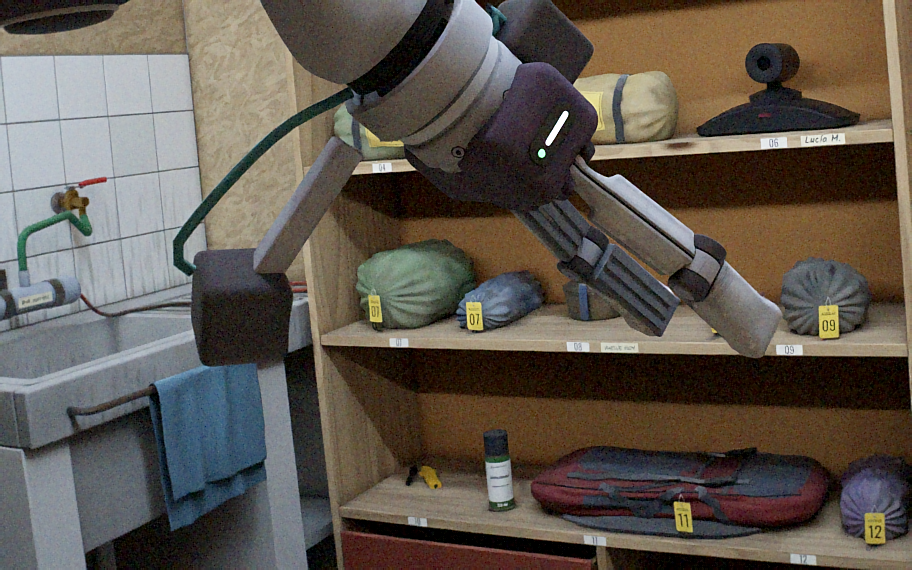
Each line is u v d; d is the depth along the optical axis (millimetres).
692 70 2310
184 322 2341
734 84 2273
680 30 2315
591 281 365
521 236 2509
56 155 2492
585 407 2469
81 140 2562
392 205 2628
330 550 2695
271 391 2349
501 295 2290
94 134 2599
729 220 2297
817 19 2191
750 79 2258
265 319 285
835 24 2176
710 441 2346
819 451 2245
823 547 1932
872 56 2149
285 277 291
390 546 2285
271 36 2789
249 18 2817
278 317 287
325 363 2352
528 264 2506
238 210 2875
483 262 2557
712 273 319
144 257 2718
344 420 2397
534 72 296
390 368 2573
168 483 1975
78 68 2566
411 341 2241
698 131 2087
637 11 2353
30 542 1774
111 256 2621
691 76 2311
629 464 2197
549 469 2288
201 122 2910
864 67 2157
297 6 275
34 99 2445
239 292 280
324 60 279
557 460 2362
